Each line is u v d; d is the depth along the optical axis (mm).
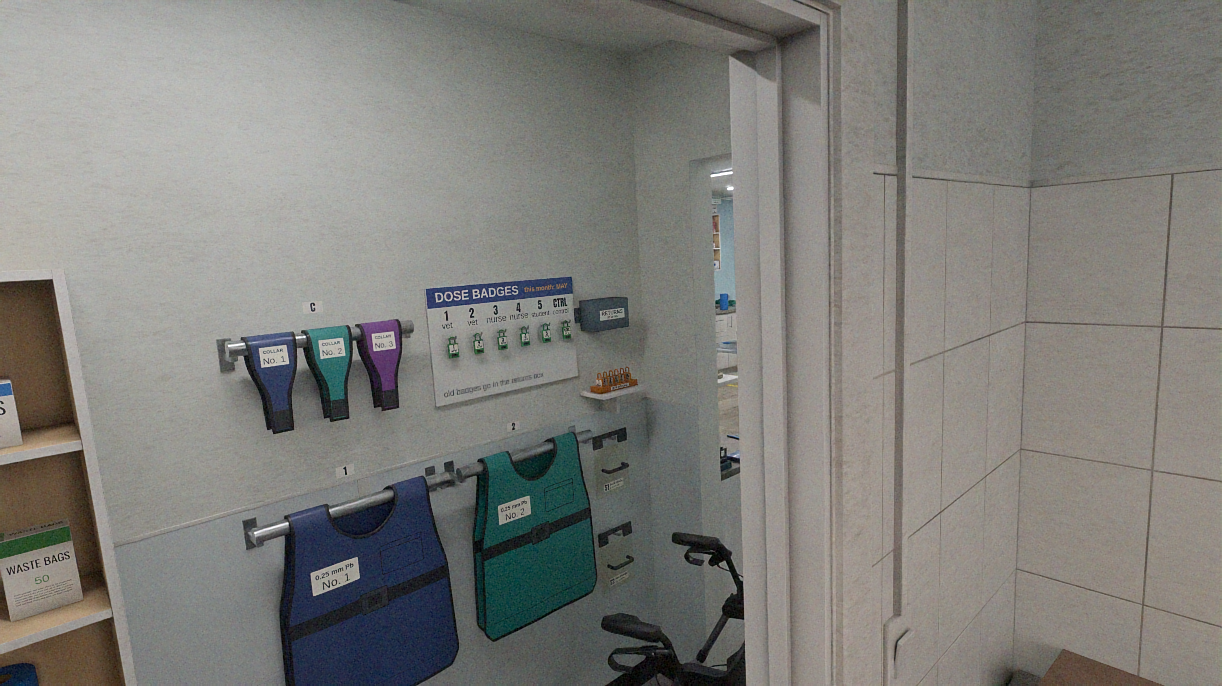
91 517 1397
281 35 1598
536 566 2112
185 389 1512
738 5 598
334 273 1725
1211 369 1032
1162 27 1020
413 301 1882
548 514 2136
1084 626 1213
